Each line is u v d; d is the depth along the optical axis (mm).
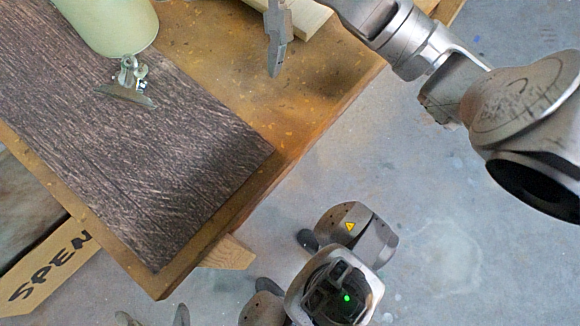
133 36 446
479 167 1332
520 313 1160
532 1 1610
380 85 1447
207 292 1167
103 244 391
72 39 479
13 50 472
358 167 1324
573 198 155
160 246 388
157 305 1151
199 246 392
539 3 1607
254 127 442
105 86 443
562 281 1196
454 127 349
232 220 408
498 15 1579
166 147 428
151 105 440
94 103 447
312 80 467
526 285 1190
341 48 485
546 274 1203
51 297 1154
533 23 1567
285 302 464
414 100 1425
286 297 469
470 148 1357
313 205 1272
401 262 1209
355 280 410
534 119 157
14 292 985
